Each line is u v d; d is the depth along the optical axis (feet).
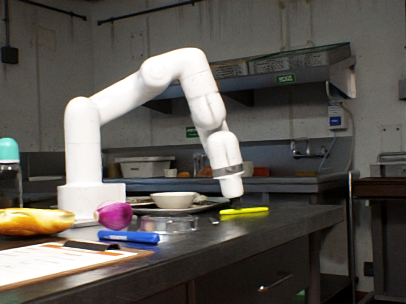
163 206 4.291
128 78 4.371
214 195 12.979
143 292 2.231
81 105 3.858
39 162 13.250
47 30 13.685
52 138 13.731
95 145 3.917
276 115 12.029
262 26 12.169
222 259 2.799
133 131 14.339
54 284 1.964
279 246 3.782
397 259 10.135
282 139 11.961
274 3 11.993
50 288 1.904
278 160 11.942
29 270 2.165
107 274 2.106
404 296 10.081
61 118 14.012
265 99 12.170
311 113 11.573
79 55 14.633
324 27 11.370
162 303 2.933
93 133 3.901
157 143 13.902
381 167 10.505
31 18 13.256
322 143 11.372
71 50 14.383
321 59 9.624
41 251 2.620
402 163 10.037
